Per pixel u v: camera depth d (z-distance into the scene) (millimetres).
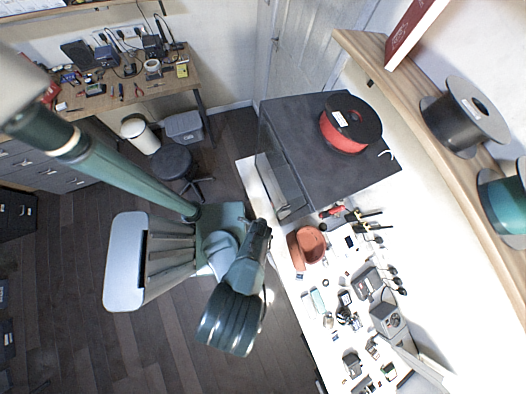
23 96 72
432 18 232
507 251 224
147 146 1481
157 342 1115
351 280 777
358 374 587
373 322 703
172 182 1571
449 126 270
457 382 521
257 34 1226
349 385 611
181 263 433
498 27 233
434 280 548
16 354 897
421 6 254
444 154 274
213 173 1669
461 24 279
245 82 1690
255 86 1734
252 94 1895
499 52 246
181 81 942
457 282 466
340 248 760
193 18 978
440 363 587
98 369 977
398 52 303
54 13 586
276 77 1244
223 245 488
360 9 468
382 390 616
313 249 796
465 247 422
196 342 1162
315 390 1151
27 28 651
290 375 1171
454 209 429
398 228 659
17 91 69
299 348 1254
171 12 897
